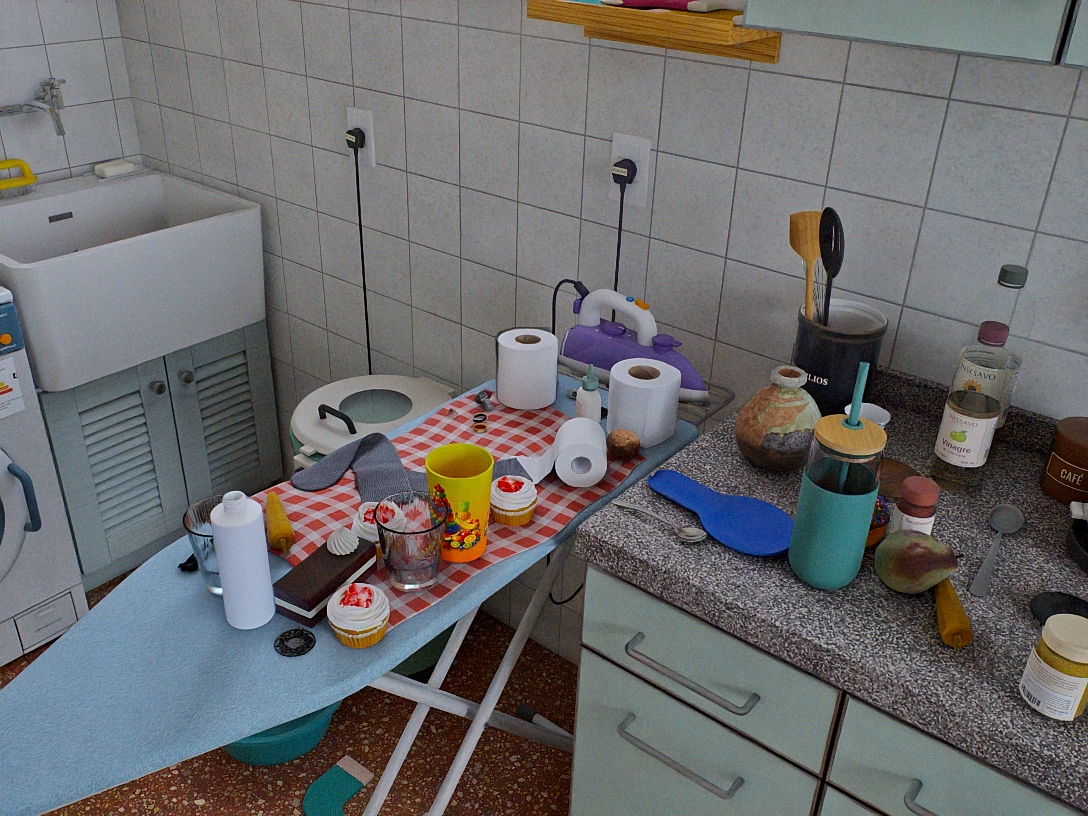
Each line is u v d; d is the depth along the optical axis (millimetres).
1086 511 1143
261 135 2284
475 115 1850
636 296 1764
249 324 2429
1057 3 913
